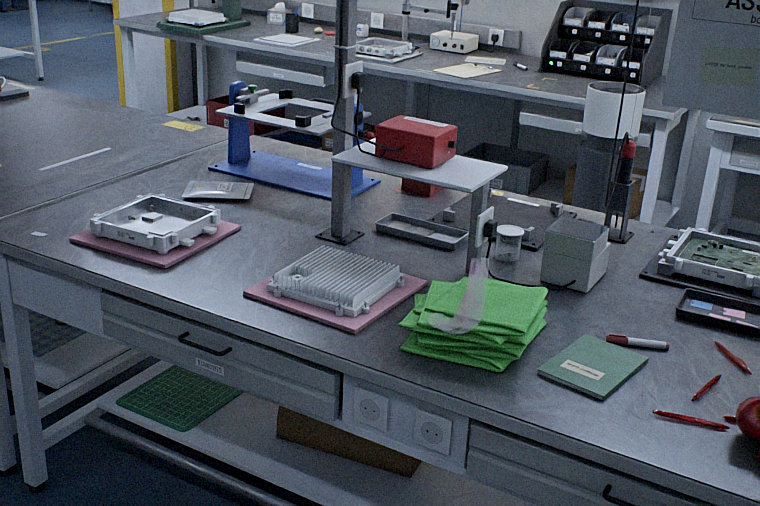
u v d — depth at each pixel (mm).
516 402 1762
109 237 2360
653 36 4370
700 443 1664
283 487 2549
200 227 2409
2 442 2757
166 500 2742
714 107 1896
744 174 4666
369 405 1923
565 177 5173
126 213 2478
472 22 5126
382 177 2978
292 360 1989
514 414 1723
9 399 3202
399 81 5523
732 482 1562
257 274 2246
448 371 1857
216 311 2055
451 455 1865
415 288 2185
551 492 1745
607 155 3881
